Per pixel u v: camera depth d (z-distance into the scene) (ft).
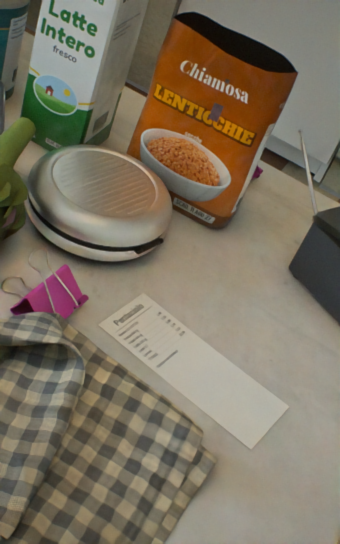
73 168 2.110
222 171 2.195
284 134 7.310
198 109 2.124
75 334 1.795
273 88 2.017
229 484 1.676
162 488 1.592
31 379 1.653
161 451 1.635
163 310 2.009
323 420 1.900
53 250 2.052
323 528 1.667
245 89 2.039
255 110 2.057
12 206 1.879
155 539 1.521
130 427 1.659
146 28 7.343
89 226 1.972
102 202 2.038
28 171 2.270
